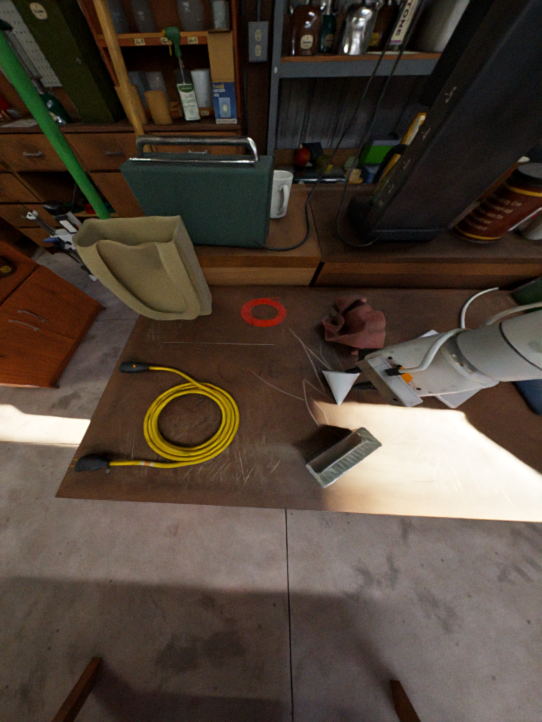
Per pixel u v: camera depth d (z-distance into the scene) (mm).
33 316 1013
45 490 908
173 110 1030
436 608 705
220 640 675
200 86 958
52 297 1102
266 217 363
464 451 306
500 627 680
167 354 408
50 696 622
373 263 440
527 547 784
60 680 638
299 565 767
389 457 303
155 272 320
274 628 687
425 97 298
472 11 233
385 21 788
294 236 466
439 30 728
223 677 636
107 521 846
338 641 670
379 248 435
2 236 1672
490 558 769
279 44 724
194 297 343
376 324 392
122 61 330
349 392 359
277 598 723
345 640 671
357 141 1299
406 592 726
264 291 503
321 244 446
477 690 616
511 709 598
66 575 763
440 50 747
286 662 649
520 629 677
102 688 629
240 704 610
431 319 446
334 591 730
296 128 1239
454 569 755
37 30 786
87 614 710
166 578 754
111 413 345
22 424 1066
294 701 611
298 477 291
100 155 1114
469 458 301
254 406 348
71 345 1227
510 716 592
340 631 681
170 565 773
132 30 912
